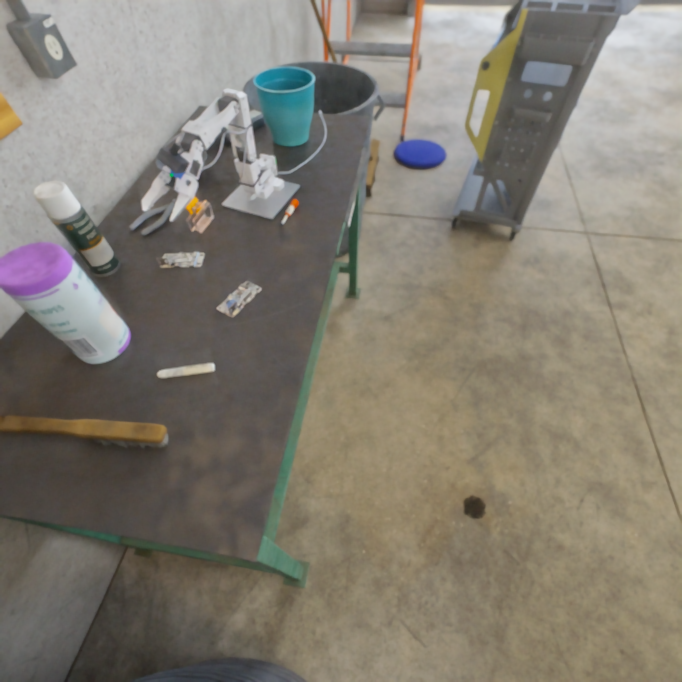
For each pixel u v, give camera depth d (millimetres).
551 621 1201
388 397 1665
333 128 1259
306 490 1441
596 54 1486
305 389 1443
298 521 1378
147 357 737
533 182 1932
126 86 1061
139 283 853
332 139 1216
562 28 1469
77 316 630
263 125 1277
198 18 1362
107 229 966
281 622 1206
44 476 607
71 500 585
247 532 556
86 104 940
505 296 1998
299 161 1142
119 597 1251
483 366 1750
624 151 2811
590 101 3285
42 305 586
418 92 3449
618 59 3776
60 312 608
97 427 612
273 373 713
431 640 1175
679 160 2723
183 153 747
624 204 2444
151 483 598
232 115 797
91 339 674
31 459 623
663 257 2154
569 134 2972
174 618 1216
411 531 1354
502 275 2088
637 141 2887
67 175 909
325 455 1519
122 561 1310
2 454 629
